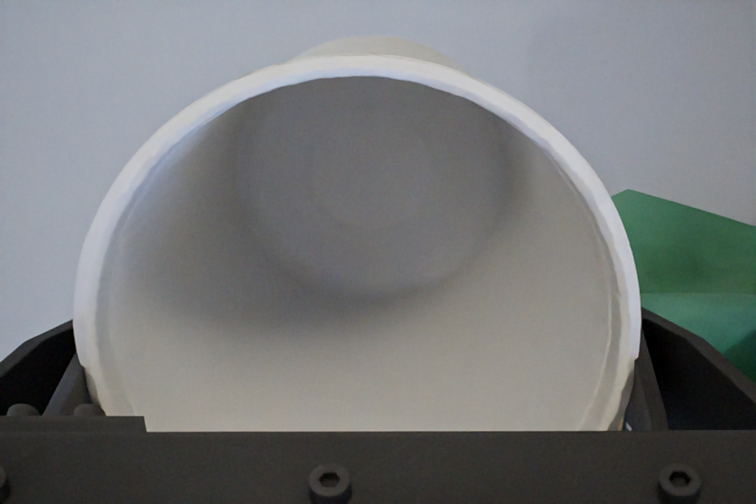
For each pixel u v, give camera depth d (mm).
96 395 236
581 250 253
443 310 312
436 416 278
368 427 280
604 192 228
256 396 278
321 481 180
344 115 316
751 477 180
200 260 288
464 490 180
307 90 315
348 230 322
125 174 228
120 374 242
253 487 181
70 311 641
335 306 320
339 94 315
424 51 291
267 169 319
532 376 267
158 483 182
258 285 309
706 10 716
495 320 293
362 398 289
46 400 250
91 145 680
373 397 289
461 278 318
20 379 243
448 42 707
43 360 246
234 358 282
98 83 696
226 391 273
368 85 315
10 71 699
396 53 268
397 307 320
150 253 259
